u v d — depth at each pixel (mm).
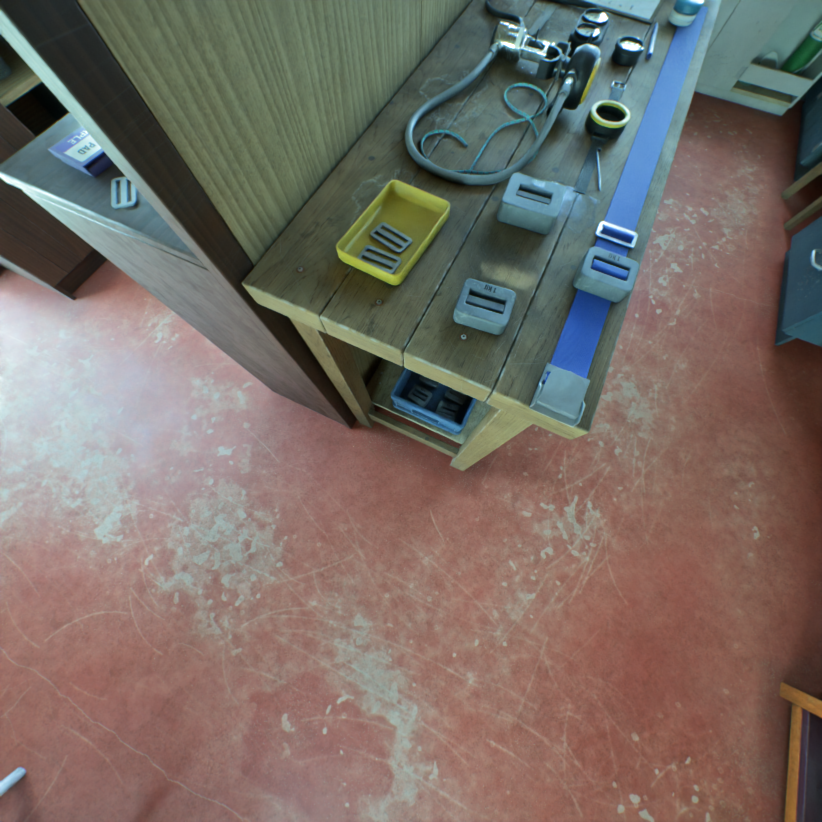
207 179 327
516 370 380
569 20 636
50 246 1207
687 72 586
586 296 415
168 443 1166
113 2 219
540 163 499
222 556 1048
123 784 861
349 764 884
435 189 476
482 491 1132
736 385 1289
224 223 365
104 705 916
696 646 992
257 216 402
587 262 403
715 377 1299
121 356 1277
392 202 461
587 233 453
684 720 931
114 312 1342
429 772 882
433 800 863
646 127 529
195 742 893
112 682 933
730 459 1188
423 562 1054
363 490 1125
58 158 439
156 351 1287
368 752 893
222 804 852
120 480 1120
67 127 460
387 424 1070
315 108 414
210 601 1005
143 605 998
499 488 1137
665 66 587
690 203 1619
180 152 294
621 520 1110
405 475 1145
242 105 327
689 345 1346
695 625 1010
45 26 198
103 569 1029
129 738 893
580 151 510
